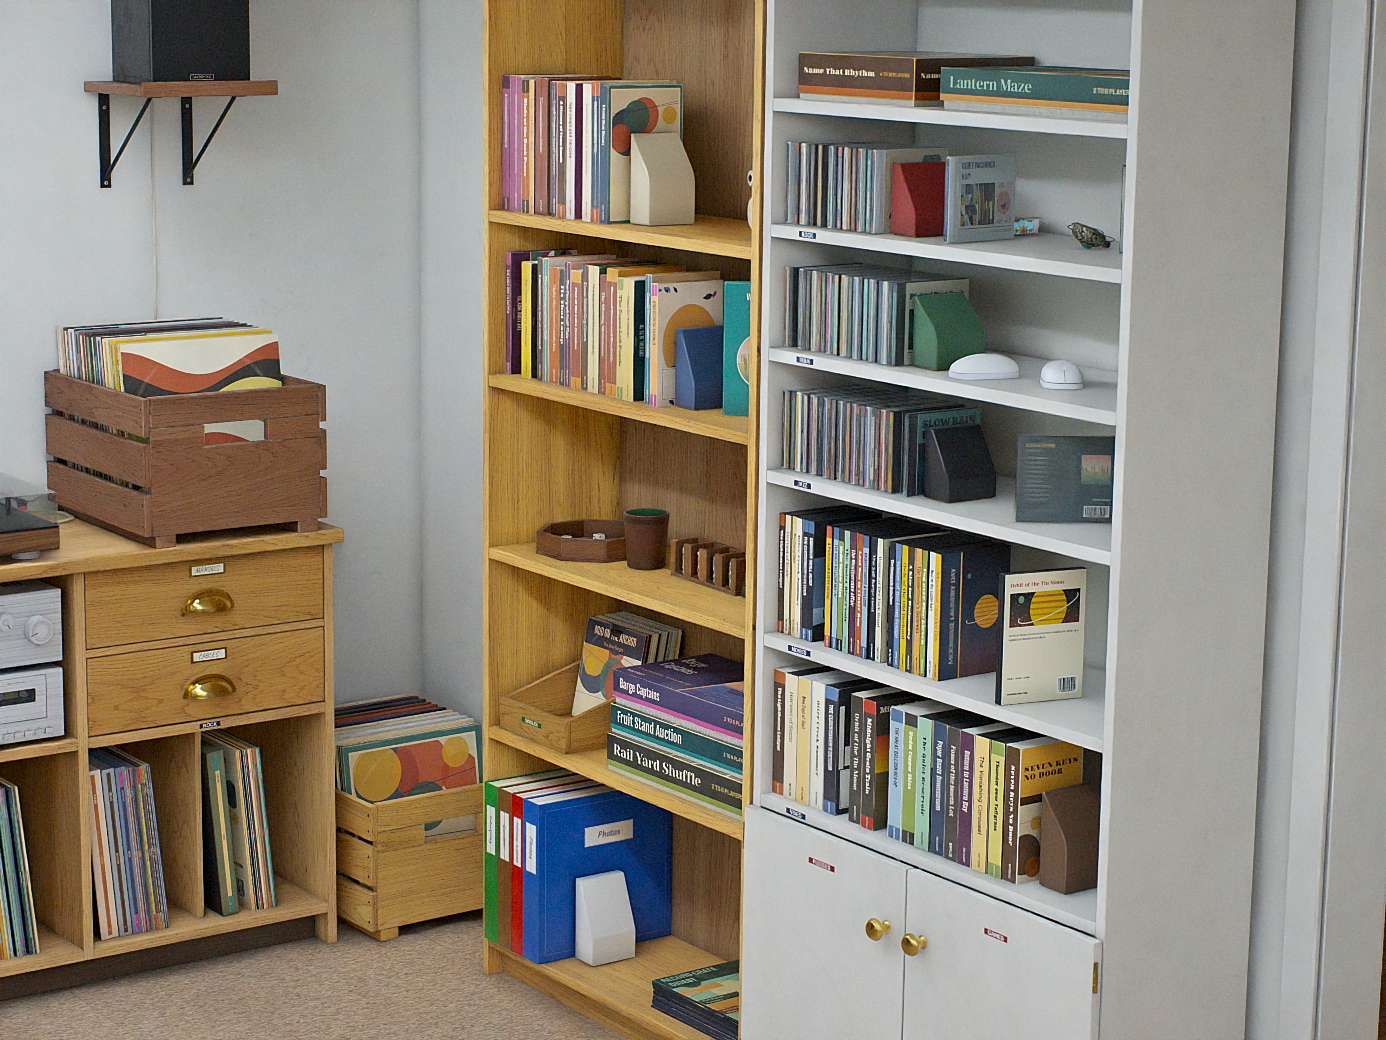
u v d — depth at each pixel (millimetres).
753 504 4578
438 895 5621
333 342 5846
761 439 4544
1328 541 4013
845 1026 4487
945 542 4351
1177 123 3858
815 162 4418
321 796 5503
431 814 5581
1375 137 3910
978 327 4306
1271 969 4198
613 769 5017
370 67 5797
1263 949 4207
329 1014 5172
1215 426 3990
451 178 5805
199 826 5395
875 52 4432
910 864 4352
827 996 4517
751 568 4598
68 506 5425
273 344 5408
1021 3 4384
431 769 5732
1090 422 4353
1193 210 3901
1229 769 4115
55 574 5066
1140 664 3977
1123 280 3865
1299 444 4057
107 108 5478
